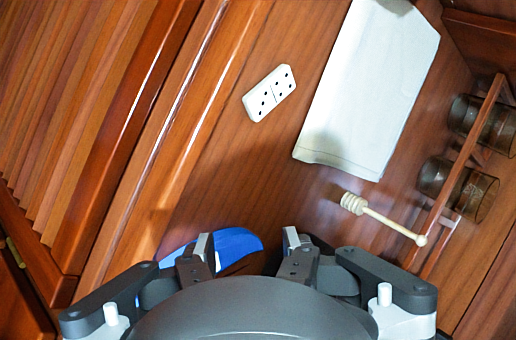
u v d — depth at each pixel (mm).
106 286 170
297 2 341
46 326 379
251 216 412
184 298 103
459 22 485
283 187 427
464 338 624
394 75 474
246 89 343
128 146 353
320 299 105
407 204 654
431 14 485
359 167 498
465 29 494
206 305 95
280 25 339
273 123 380
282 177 419
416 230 710
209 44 298
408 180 621
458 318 636
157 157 306
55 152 419
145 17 369
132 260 301
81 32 439
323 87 395
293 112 392
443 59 549
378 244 641
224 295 99
